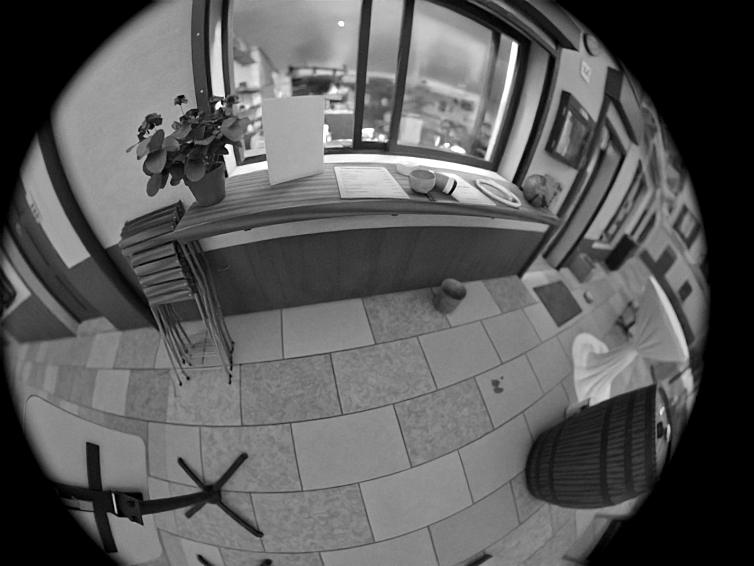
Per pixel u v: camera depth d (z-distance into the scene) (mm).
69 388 667
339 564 508
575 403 1026
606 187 1032
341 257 1269
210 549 419
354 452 966
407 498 791
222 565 358
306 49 2370
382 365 1303
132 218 662
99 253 614
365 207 603
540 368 1267
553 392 1124
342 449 974
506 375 1251
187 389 1066
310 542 598
